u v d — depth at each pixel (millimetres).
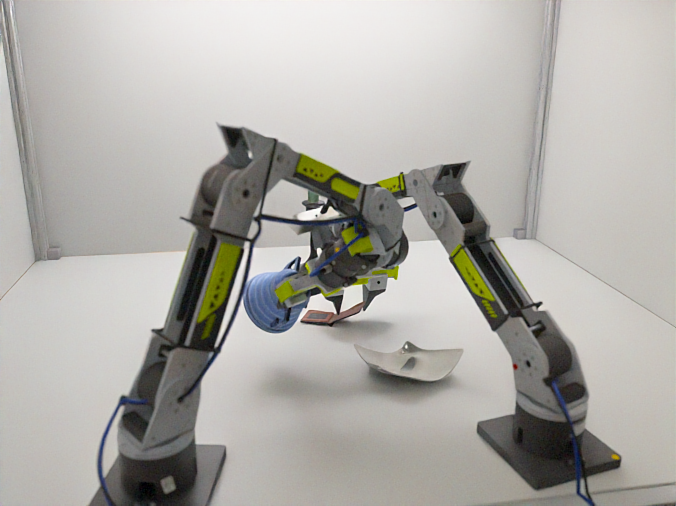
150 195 1677
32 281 1509
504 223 1867
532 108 1771
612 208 1474
